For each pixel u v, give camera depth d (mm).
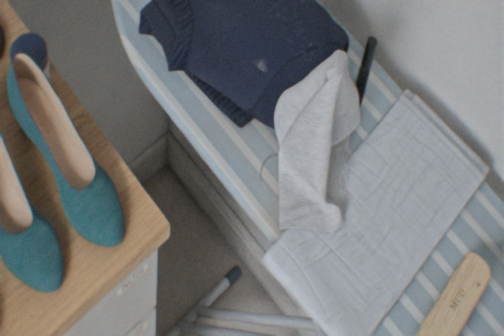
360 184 1233
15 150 1215
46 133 1177
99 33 1757
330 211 1195
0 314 1088
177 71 1297
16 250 1098
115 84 1913
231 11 1285
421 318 1149
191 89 1284
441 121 1318
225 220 2162
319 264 1158
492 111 1288
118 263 1152
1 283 1110
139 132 2118
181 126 1257
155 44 1317
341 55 1115
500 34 1208
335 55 1116
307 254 1162
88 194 1152
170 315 2080
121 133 2052
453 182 1258
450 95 1349
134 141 2123
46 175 1203
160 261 2149
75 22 1672
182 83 1287
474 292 1130
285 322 1697
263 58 1263
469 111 1329
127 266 1161
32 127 1140
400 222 1212
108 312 1199
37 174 1201
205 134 1247
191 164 2196
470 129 1345
